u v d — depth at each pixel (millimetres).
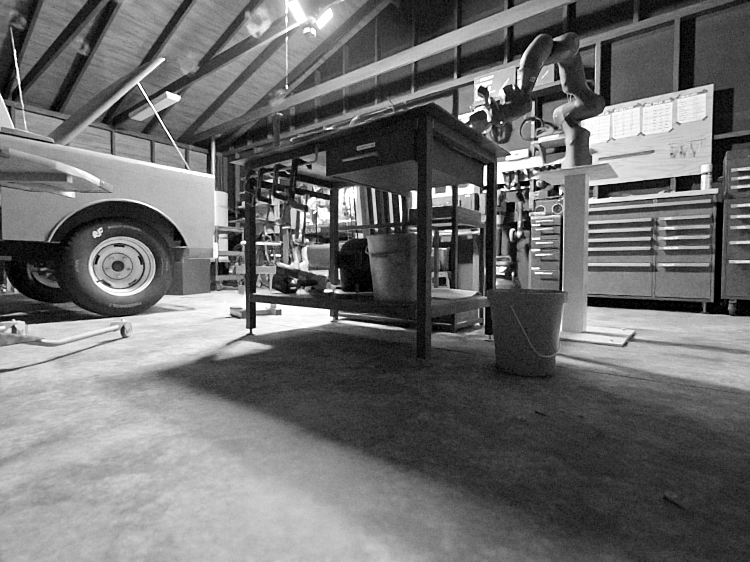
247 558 484
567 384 1204
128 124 6720
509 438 825
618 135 3729
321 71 6274
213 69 4547
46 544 507
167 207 2899
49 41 4886
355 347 1739
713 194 2964
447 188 4907
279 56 5977
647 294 3229
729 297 2895
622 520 559
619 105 3720
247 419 921
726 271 2904
